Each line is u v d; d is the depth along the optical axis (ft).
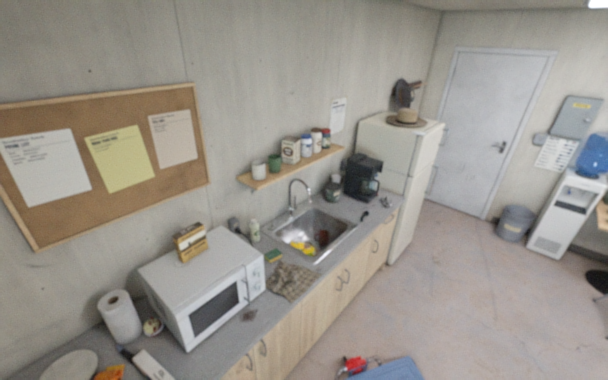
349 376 6.074
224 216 5.571
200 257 4.390
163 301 3.678
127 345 4.029
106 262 4.089
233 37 4.384
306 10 5.335
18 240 3.223
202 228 4.333
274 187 6.459
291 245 5.989
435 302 8.343
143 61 3.557
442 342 7.258
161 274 4.068
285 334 5.216
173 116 4.046
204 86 4.299
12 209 3.042
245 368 4.495
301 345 6.046
